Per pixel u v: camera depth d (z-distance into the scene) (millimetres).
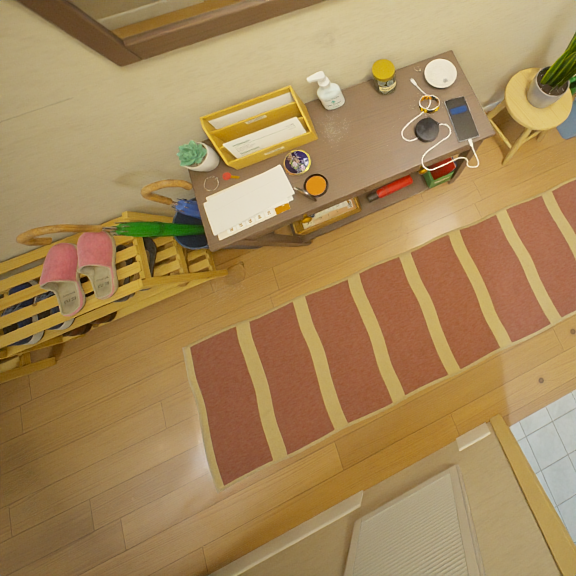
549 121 1368
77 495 1346
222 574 1263
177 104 778
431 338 1546
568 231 1704
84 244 1079
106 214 1130
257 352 1504
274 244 1214
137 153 888
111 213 1138
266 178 908
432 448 1433
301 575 1105
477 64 1260
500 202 1737
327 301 1570
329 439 1428
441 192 1739
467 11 918
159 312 1537
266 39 708
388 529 1074
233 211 880
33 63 546
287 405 1453
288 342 1520
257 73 794
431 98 992
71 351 1482
